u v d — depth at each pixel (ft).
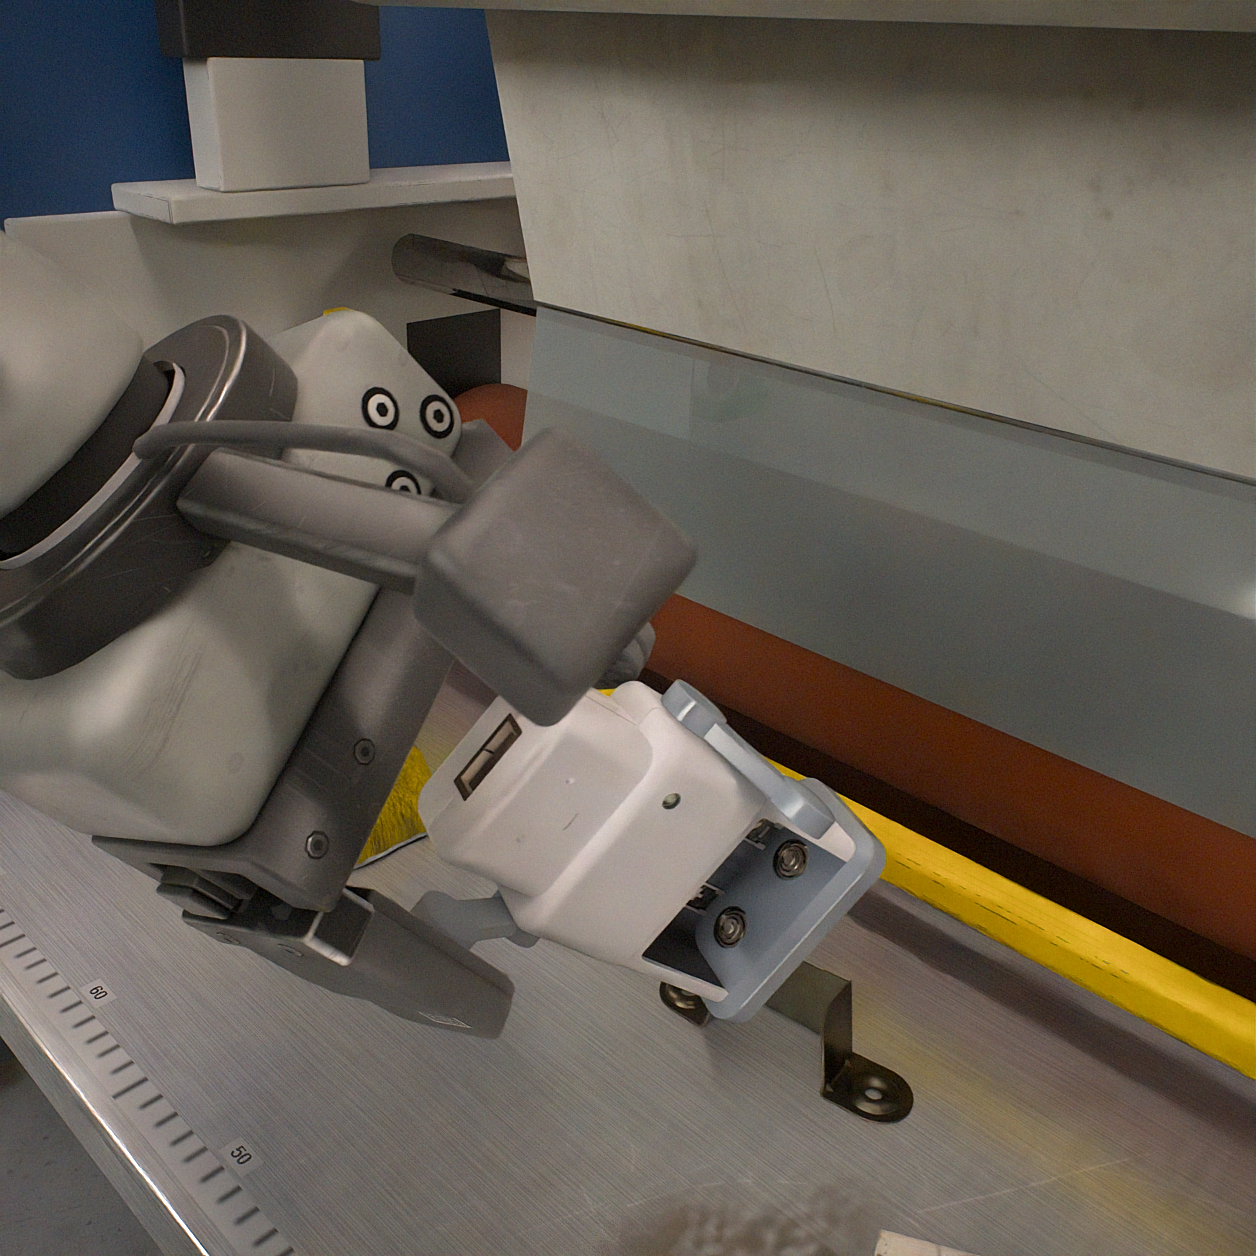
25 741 0.599
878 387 1.551
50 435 0.578
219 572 0.616
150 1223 1.240
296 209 1.853
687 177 1.587
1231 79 1.087
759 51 1.415
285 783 0.640
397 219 2.162
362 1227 1.185
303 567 0.653
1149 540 6.538
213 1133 1.278
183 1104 1.310
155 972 1.488
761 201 1.522
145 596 0.586
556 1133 1.295
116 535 0.567
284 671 0.640
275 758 0.634
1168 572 6.518
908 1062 1.404
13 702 0.623
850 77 1.350
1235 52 1.074
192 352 0.668
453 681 2.175
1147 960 1.322
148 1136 1.270
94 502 0.598
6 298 0.564
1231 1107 1.362
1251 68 1.072
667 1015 1.456
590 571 0.431
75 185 1.787
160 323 1.909
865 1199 1.236
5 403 0.564
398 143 2.157
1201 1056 1.430
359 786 0.675
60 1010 1.425
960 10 1.016
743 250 1.583
